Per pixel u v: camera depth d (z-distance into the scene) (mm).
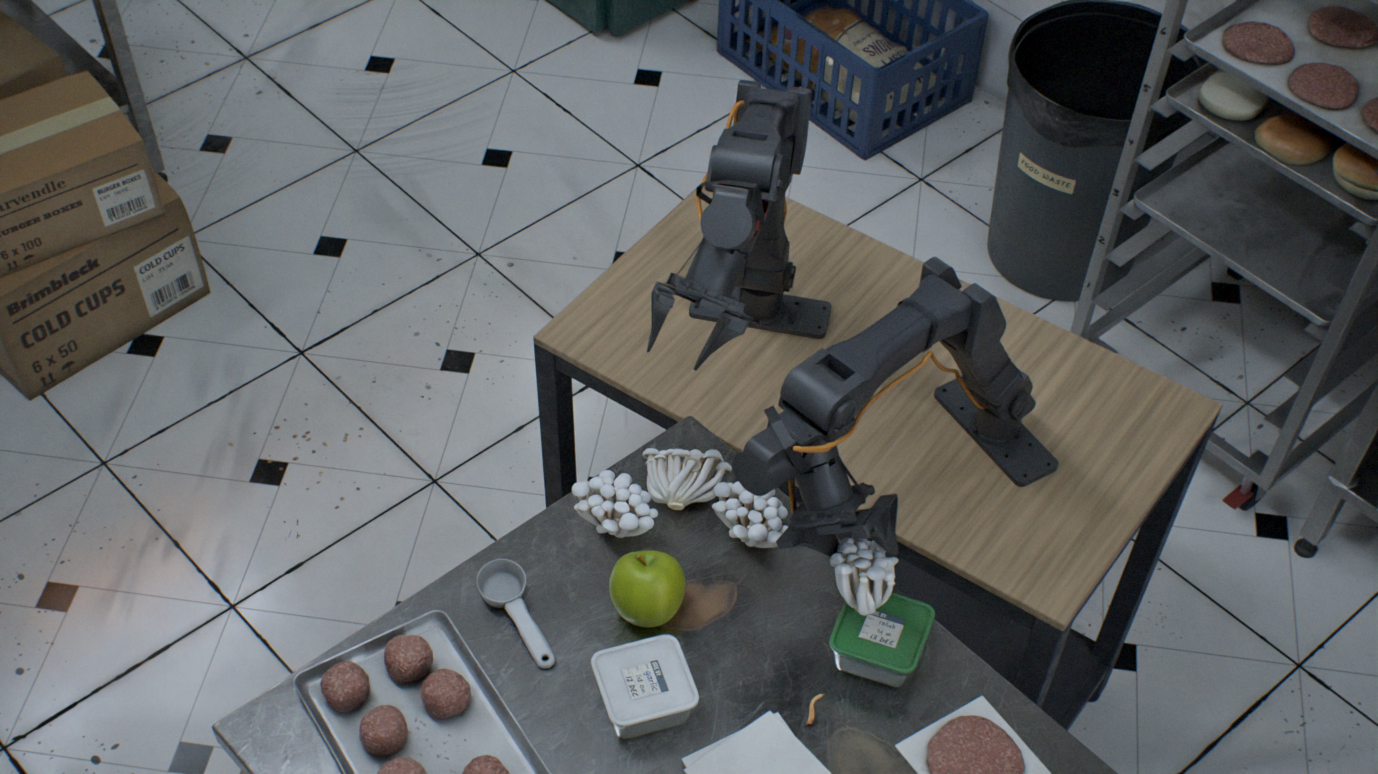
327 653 2146
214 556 3286
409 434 3487
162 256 3556
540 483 3413
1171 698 3128
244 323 3672
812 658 2155
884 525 2045
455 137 4066
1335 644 3209
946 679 2139
